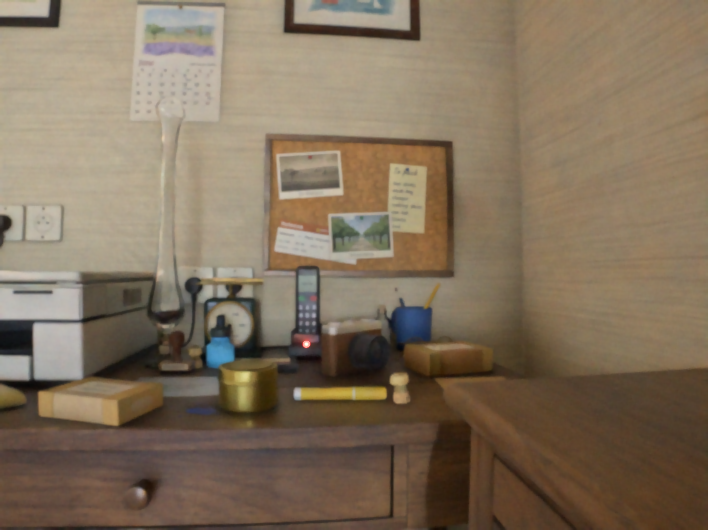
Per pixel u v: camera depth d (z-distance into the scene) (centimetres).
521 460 25.9
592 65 84.0
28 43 99.2
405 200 107.9
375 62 109.6
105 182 100.8
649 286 70.0
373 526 52.9
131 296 81.7
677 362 63.9
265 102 106.0
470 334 110.8
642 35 70.3
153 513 49.7
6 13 98.2
